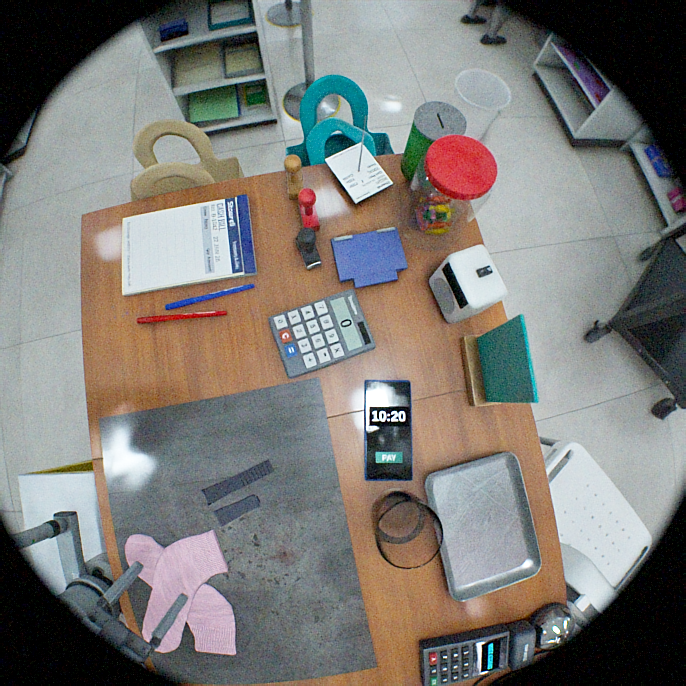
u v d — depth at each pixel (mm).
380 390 497
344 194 566
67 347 1404
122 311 521
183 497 470
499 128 1664
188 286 530
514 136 1657
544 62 1633
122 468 475
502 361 416
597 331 1392
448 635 436
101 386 498
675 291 1310
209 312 515
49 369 1384
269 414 495
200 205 547
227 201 549
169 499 469
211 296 520
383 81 1705
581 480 832
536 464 489
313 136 636
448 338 523
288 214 557
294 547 461
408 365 514
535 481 484
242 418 493
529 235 1547
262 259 541
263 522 467
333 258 544
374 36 1778
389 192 568
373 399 495
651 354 1244
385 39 1775
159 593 428
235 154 1597
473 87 1516
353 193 544
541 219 1566
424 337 522
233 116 1498
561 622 405
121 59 1739
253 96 1535
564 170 1627
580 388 1416
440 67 1739
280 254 543
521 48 1809
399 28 1800
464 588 450
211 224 540
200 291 529
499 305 535
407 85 1703
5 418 1336
